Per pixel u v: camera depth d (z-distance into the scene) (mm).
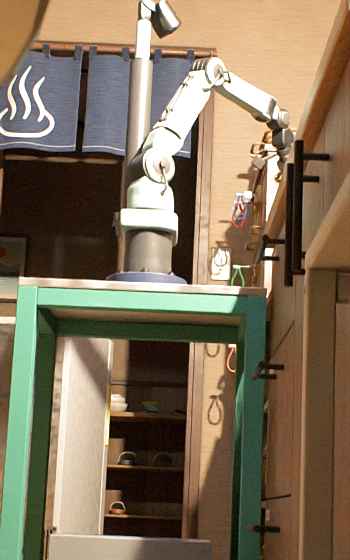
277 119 2677
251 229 3549
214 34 4221
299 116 4153
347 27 1208
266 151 3453
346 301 1060
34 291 2132
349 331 1176
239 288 2132
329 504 1011
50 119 4097
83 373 3364
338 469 1209
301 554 1006
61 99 4117
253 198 3960
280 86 4178
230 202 4081
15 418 2081
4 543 2033
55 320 2472
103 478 3569
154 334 2469
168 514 5401
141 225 2299
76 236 5700
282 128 2694
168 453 5463
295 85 4179
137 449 5466
